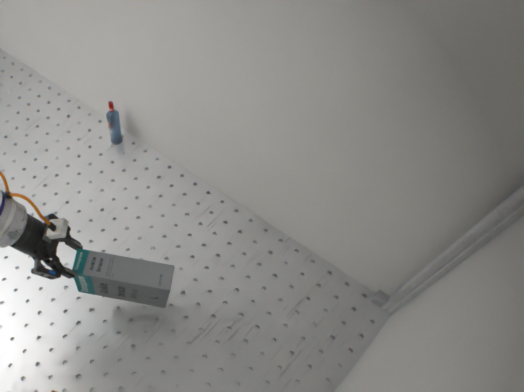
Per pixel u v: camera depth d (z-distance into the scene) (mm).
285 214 1152
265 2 765
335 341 1080
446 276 856
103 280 952
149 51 1070
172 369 1085
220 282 1173
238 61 900
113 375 1091
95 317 1161
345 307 1114
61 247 1261
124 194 1320
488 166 697
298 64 807
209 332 1117
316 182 989
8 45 1585
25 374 1112
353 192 934
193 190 1305
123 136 1427
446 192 781
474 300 595
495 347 431
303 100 856
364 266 1079
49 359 1123
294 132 930
